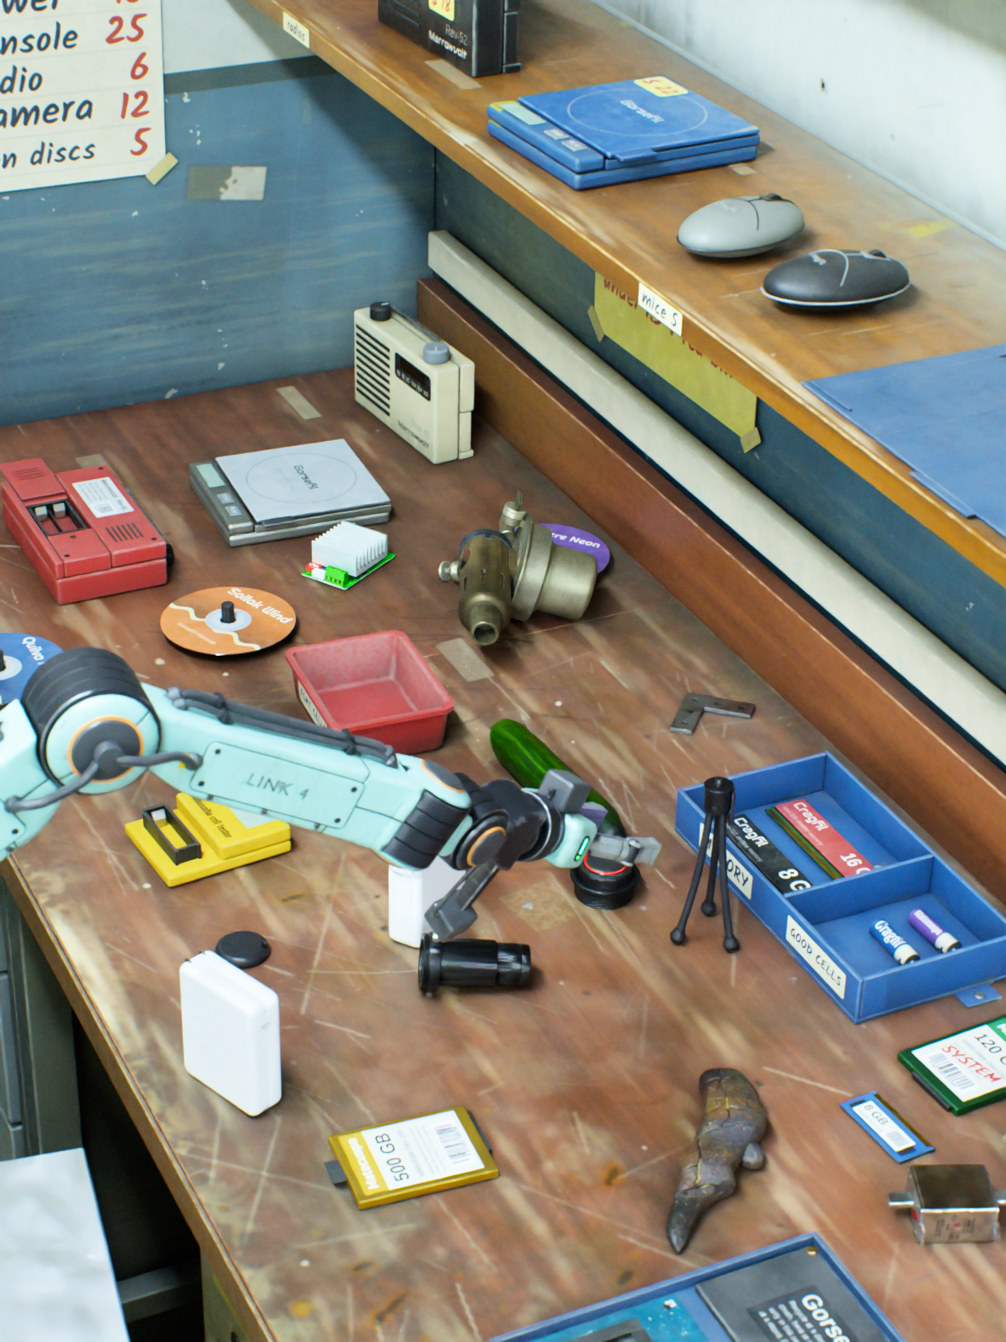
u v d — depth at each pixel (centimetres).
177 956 193.1
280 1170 173.5
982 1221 168.1
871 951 195.0
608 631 235.7
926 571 205.6
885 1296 164.8
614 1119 178.6
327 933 196.0
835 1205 171.8
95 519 242.1
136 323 270.4
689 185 195.8
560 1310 163.1
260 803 149.2
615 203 192.2
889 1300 164.5
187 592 240.0
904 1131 177.9
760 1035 186.8
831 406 162.3
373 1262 166.3
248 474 254.9
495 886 201.6
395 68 217.8
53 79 253.5
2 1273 170.6
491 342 268.0
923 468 155.0
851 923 197.9
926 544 204.8
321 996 189.5
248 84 263.0
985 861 202.1
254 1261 166.1
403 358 263.3
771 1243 168.6
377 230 277.5
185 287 270.8
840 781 210.6
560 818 168.1
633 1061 184.0
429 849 154.8
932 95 191.4
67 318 266.7
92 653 144.4
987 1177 170.2
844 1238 169.2
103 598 238.7
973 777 201.2
